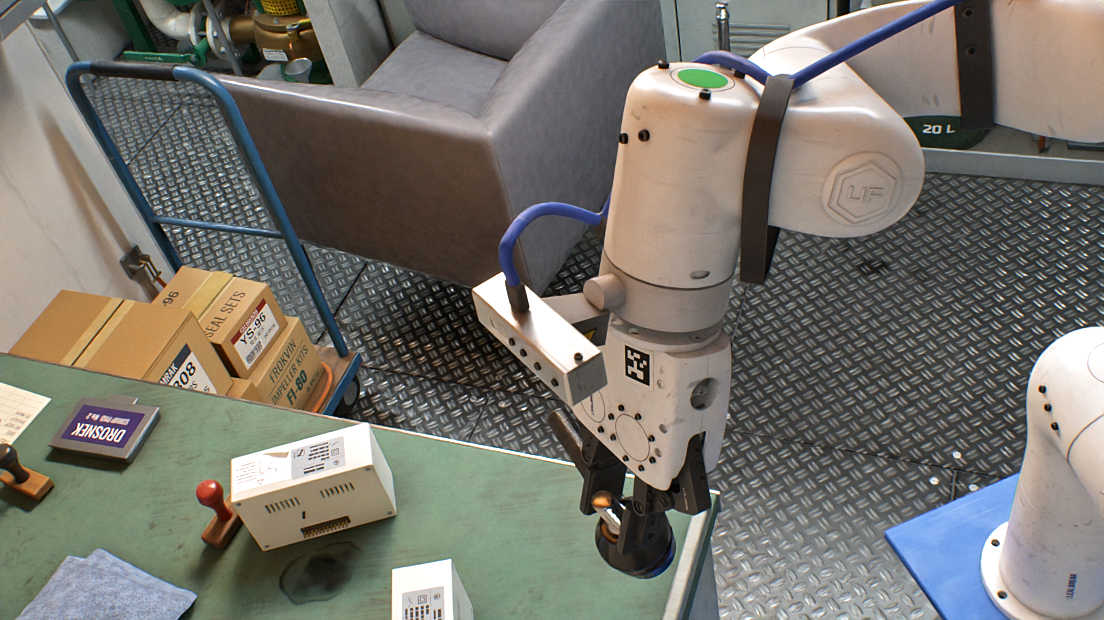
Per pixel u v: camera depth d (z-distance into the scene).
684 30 2.813
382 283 2.740
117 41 3.794
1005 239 2.472
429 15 2.572
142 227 2.358
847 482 2.103
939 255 2.474
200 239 2.998
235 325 2.058
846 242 2.554
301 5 3.157
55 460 1.258
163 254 2.434
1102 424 0.774
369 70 3.157
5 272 2.032
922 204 2.598
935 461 2.101
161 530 1.160
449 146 1.945
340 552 1.100
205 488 1.096
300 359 2.230
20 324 2.080
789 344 2.369
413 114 1.963
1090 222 2.463
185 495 1.188
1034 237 2.461
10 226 2.029
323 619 1.050
